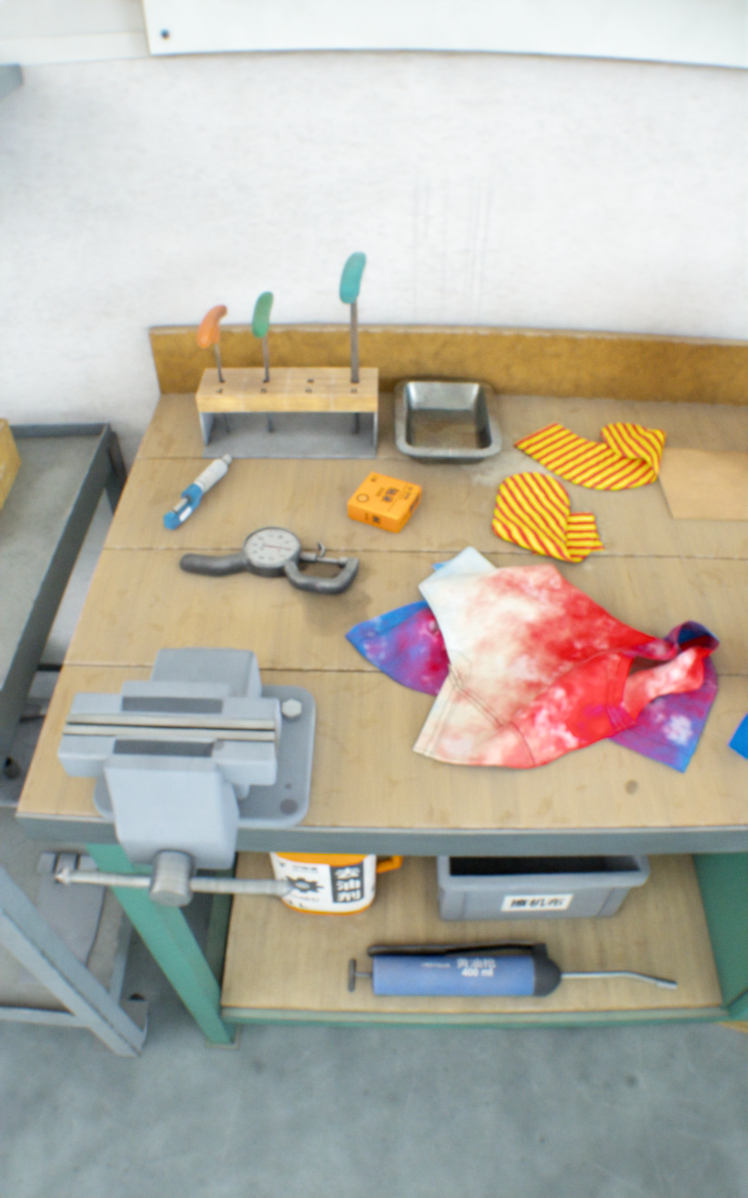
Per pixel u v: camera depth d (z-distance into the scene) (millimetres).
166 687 552
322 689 707
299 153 821
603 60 740
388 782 645
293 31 715
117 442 1045
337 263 916
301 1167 1134
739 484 896
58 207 863
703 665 718
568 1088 1208
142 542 834
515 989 1113
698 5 682
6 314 962
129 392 1050
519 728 649
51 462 996
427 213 868
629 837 618
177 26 711
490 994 1120
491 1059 1242
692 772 647
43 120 791
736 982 1088
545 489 885
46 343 994
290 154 822
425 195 853
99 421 1084
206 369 928
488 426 925
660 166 816
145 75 760
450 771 651
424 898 1254
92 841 645
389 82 765
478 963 1129
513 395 1015
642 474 907
